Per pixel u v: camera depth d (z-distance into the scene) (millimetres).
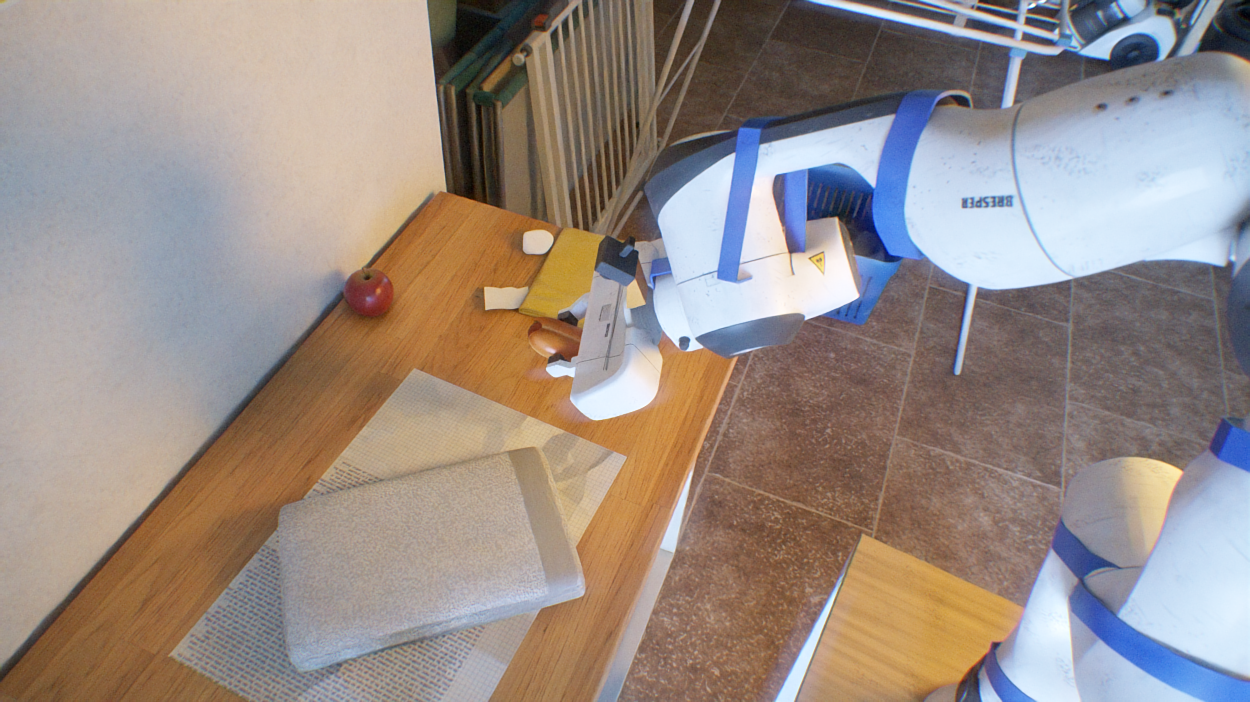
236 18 847
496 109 1909
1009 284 529
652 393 820
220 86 855
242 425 1021
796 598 1864
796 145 610
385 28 1090
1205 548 547
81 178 737
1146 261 2694
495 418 1048
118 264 805
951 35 3619
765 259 673
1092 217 464
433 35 2206
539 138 2092
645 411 1069
